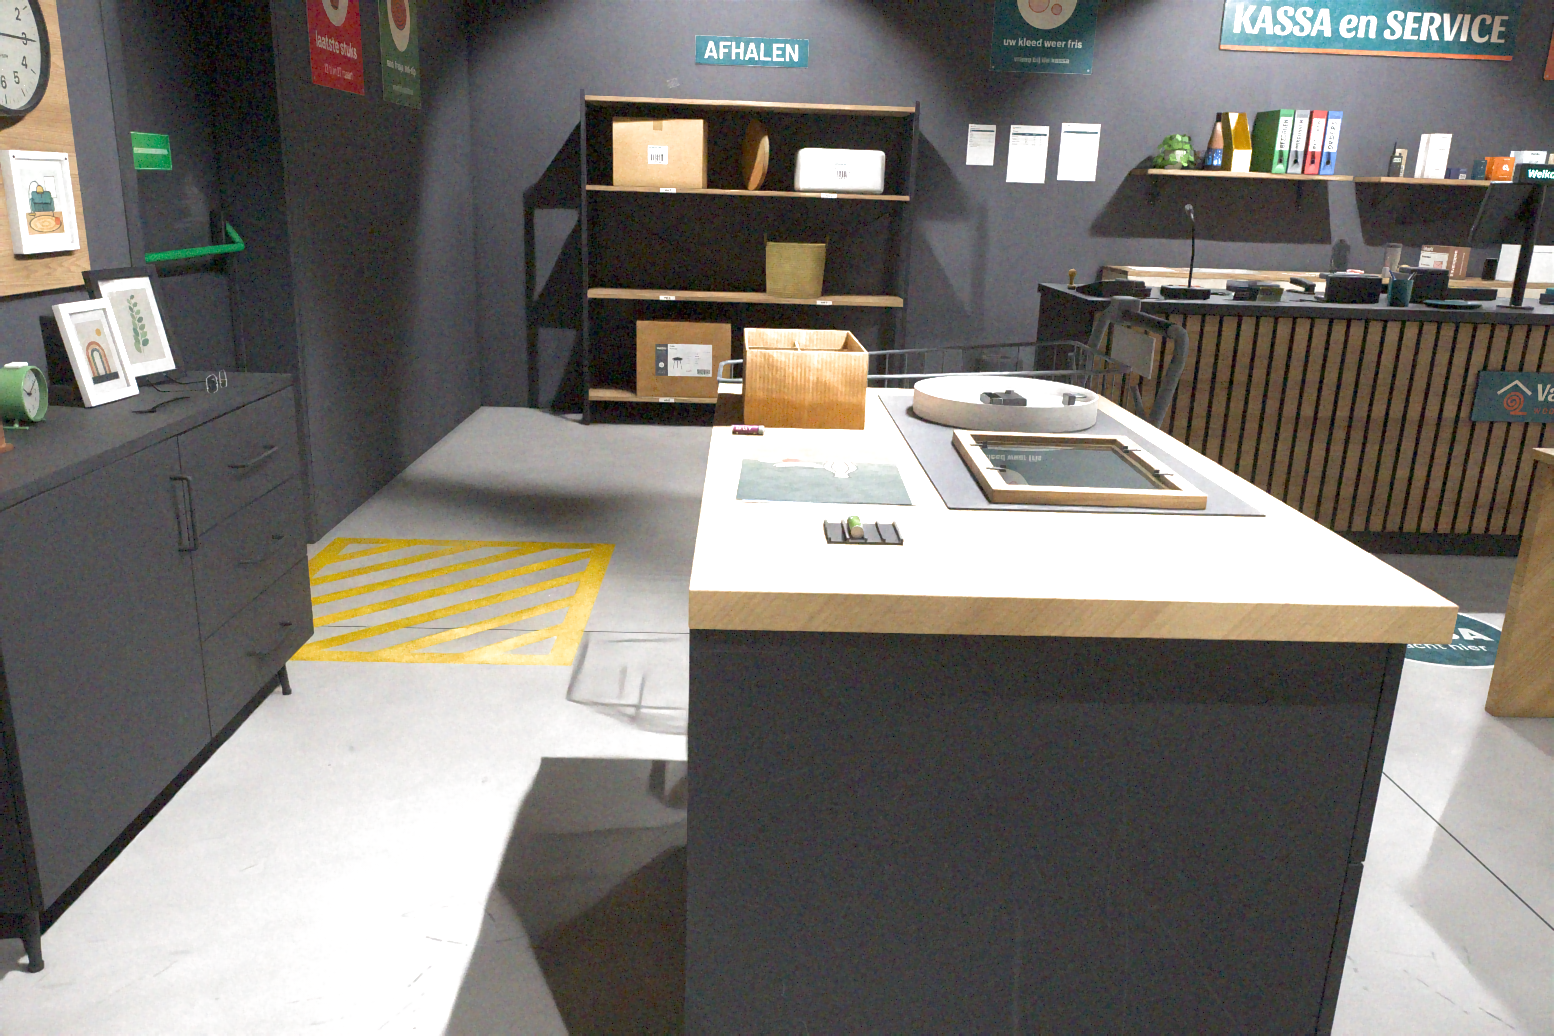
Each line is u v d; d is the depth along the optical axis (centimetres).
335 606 345.4
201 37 353.7
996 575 111.9
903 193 625.4
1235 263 645.0
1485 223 420.3
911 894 117.6
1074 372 228.6
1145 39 611.2
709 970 119.4
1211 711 112.8
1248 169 605.3
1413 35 613.1
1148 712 112.6
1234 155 603.4
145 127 322.2
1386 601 108.2
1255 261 644.9
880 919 118.3
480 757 258.3
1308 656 111.4
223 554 235.7
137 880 209.6
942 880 117.2
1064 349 430.3
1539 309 420.4
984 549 119.9
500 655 313.9
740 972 119.6
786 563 113.3
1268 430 414.4
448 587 364.5
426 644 319.6
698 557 114.2
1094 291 412.2
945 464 155.5
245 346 383.2
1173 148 607.5
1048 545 122.1
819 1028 121.8
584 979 187.5
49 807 177.8
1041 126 621.8
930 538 123.1
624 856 222.2
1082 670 111.2
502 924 200.7
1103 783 114.6
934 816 115.2
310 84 389.4
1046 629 107.2
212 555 230.8
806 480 145.1
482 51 604.2
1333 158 602.9
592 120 610.9
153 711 208.9
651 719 279.4
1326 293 420.9
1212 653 111.1
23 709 170.7
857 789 114.1
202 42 354.5
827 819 114.9
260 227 372.8
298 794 240.4
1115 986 121.3
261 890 207.9
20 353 236.8
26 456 185.2
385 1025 175.9
